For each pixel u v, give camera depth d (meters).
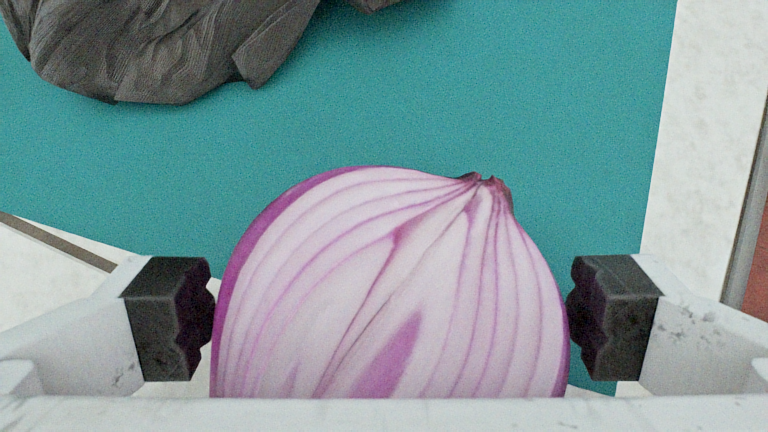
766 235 1.103
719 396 0.053
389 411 0.051
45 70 0.134
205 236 0.149
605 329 0.087
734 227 0.150
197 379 0.139
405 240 0.104
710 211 0.151
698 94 0.161
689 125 0.158
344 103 0.160
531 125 0.158
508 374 0.088
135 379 0.089
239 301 0.087
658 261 0.094
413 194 0.105
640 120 0.158
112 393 0.086
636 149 0.156
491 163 0.155
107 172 0.154
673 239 0.149
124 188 0.153
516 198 0.152
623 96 0.160
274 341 0.091
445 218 0.109
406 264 0.105
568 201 0.151
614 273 0.091
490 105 0.160
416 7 0.169
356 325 0.101
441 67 0.163
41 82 0.162
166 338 0.088
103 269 0.148
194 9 0.131
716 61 0.164
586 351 0.094
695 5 0.170
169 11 0.133
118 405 0.052
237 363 0.089
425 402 0.052
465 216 0.109
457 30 0.167
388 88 0.161
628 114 0.159
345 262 0.096
